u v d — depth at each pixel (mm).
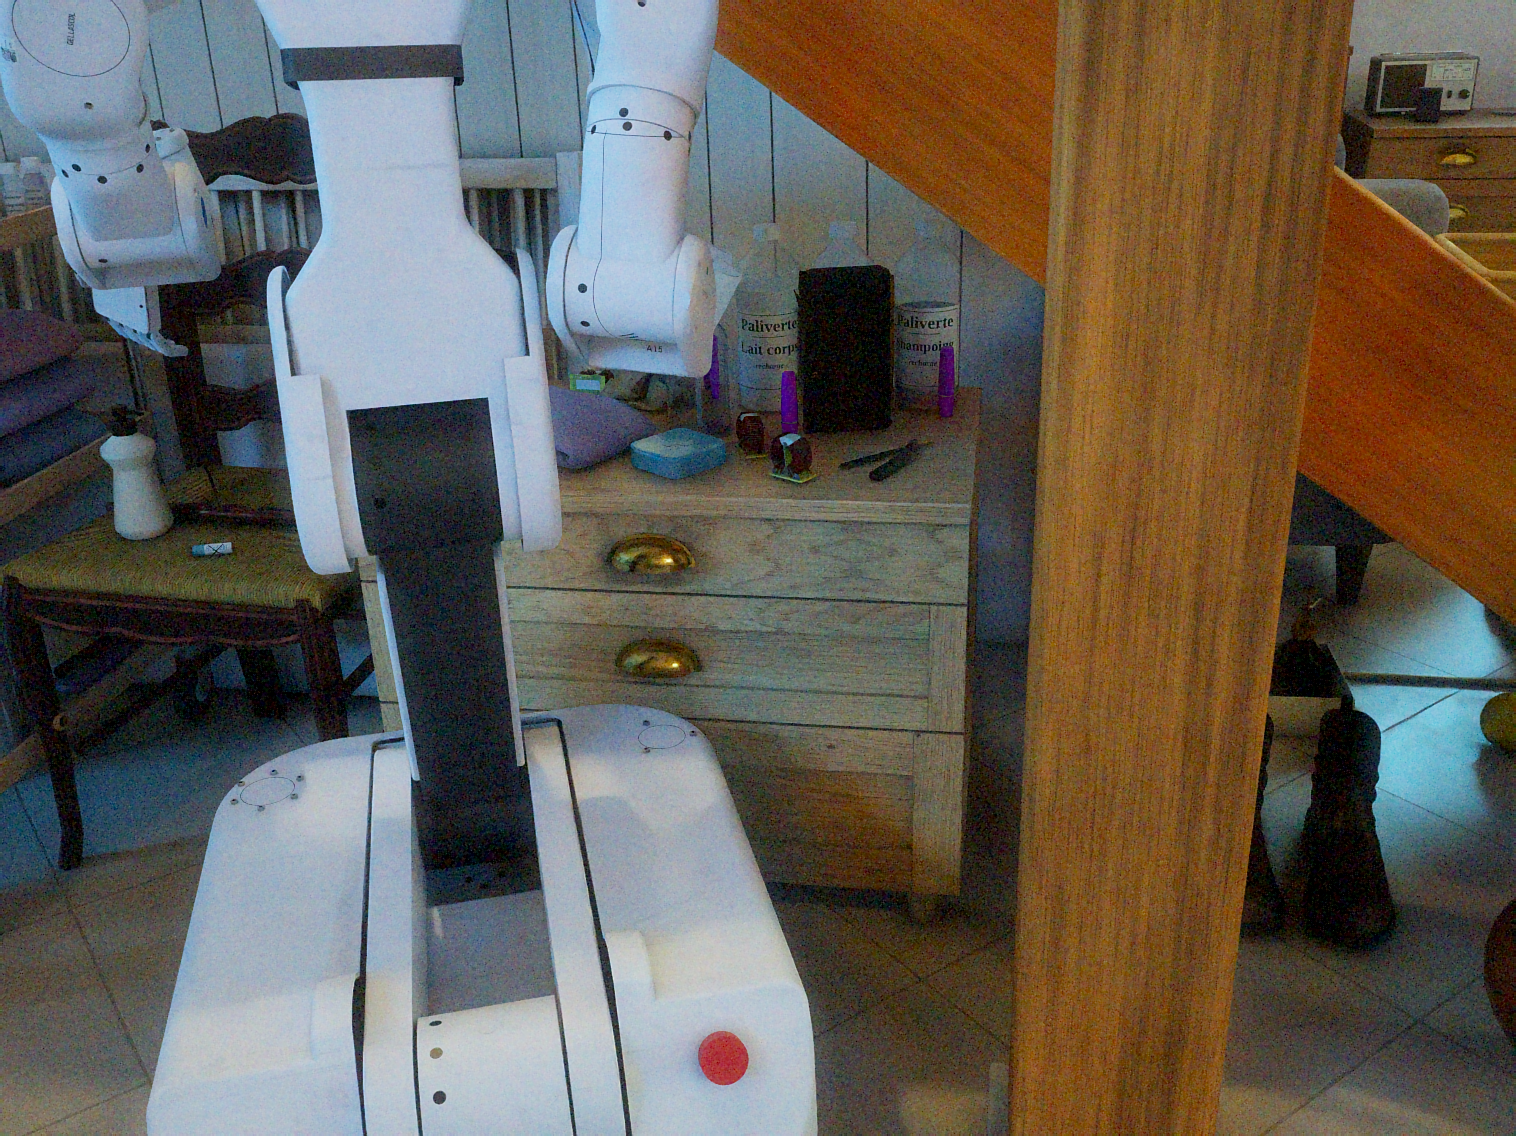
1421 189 2263
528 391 1211
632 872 1322
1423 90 3760
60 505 2431
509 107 2325
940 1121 1536
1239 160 952
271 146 2010
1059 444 1049
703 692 1704
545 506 1232
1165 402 1024
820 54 1378
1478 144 3706
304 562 1803
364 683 2407
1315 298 983
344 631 2392
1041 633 1113
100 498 2416
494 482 1226
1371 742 1916
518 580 1685
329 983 1163
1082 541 1076
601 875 1319
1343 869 1817
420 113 1149
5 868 2021
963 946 1799
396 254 1174
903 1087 1582
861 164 2270
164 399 2358
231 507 1933
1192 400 1020
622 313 1175
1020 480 2434
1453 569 1477
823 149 2270
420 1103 1096
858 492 1580
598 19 1122
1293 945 1780
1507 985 1379
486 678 1371
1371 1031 1639
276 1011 1164
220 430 2147
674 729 1559
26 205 1977
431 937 1427
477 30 2285
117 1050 1676
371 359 1192
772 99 2253
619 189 1147
